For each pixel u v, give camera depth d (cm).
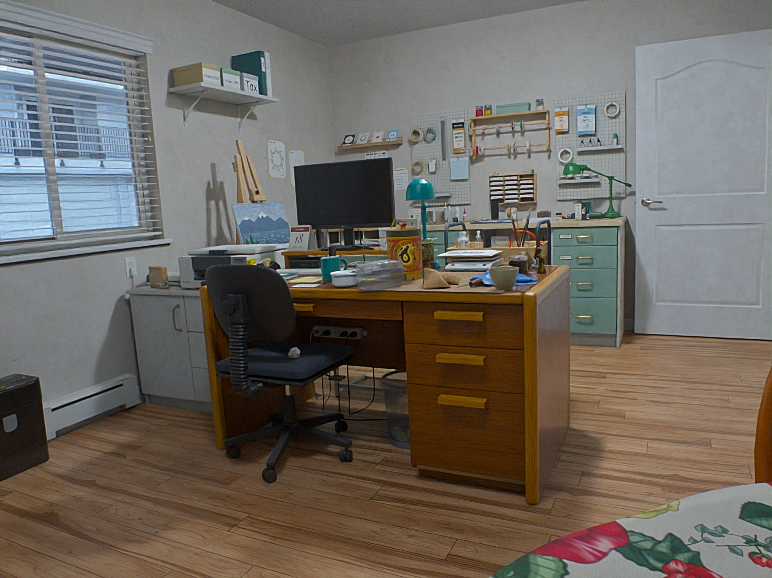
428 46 461.1
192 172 358.3
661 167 389.5
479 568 162.2
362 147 496.1
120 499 212.0
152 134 330.2
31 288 265.5
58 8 272.5
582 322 386.2
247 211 351.6
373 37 476.5
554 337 216.0
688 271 392.4
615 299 374.6
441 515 191.5
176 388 304.2
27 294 263.8
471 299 191.2
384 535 181.6
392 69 477.5
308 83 473.1
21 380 240.3
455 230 414.3
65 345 282.1
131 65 323.5
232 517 196.6
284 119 444.5
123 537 186.2
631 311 428.0
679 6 380.9
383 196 266.7
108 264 304.2
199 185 364.2
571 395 298.5
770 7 358.3
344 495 208.4
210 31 368.5
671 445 232.5
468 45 447.2
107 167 303.2
